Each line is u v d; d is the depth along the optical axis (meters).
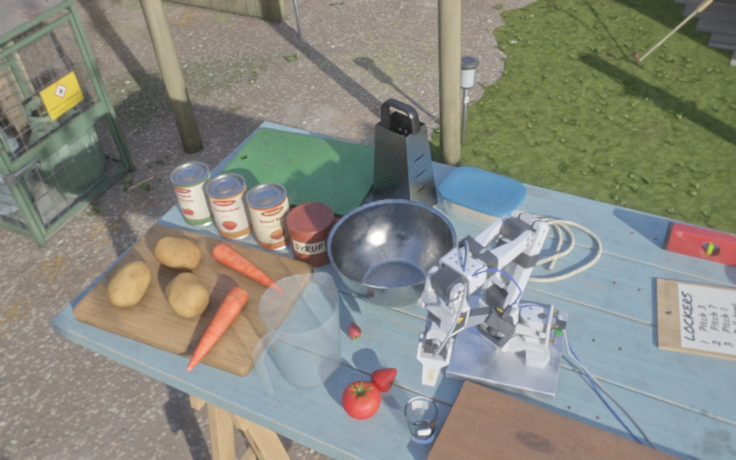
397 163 1.329
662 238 1.304
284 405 1.094
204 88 3.366
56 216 2.708
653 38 3.396
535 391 1.059
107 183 2.784
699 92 3.017
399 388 1.101
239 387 1.126
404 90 3.213
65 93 2.501
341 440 1.041
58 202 2.774
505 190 1.357
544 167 2.712
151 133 3.106
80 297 1.305
